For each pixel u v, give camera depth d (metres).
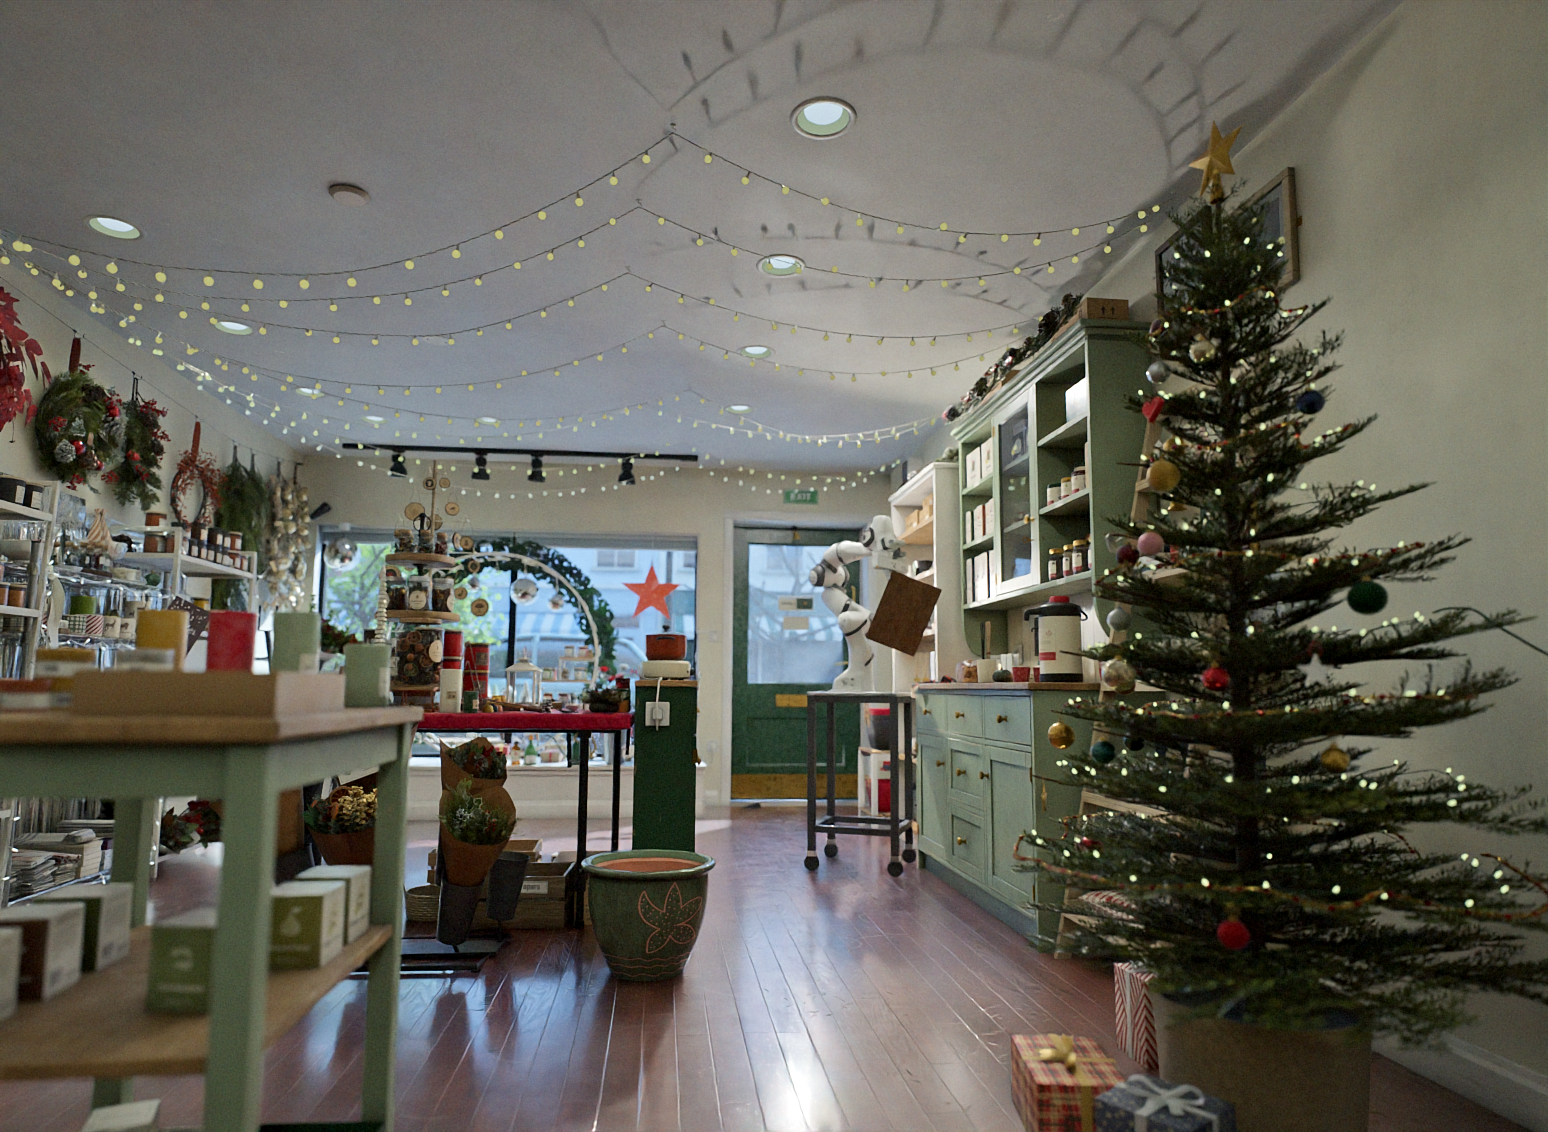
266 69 2.408
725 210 3.107
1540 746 1.780
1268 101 2.514
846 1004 2.444
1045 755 3.000
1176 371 1.945
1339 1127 1.590
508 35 2.277
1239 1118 1.621
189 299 3.853
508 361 4.567
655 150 2.762
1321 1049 1.586
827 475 6.851
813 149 2.752
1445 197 2.020
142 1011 1.057
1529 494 1.812
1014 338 4.224
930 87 2.464
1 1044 0.958
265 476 5.847
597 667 6.336
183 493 4.741
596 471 6.663
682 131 2.666
